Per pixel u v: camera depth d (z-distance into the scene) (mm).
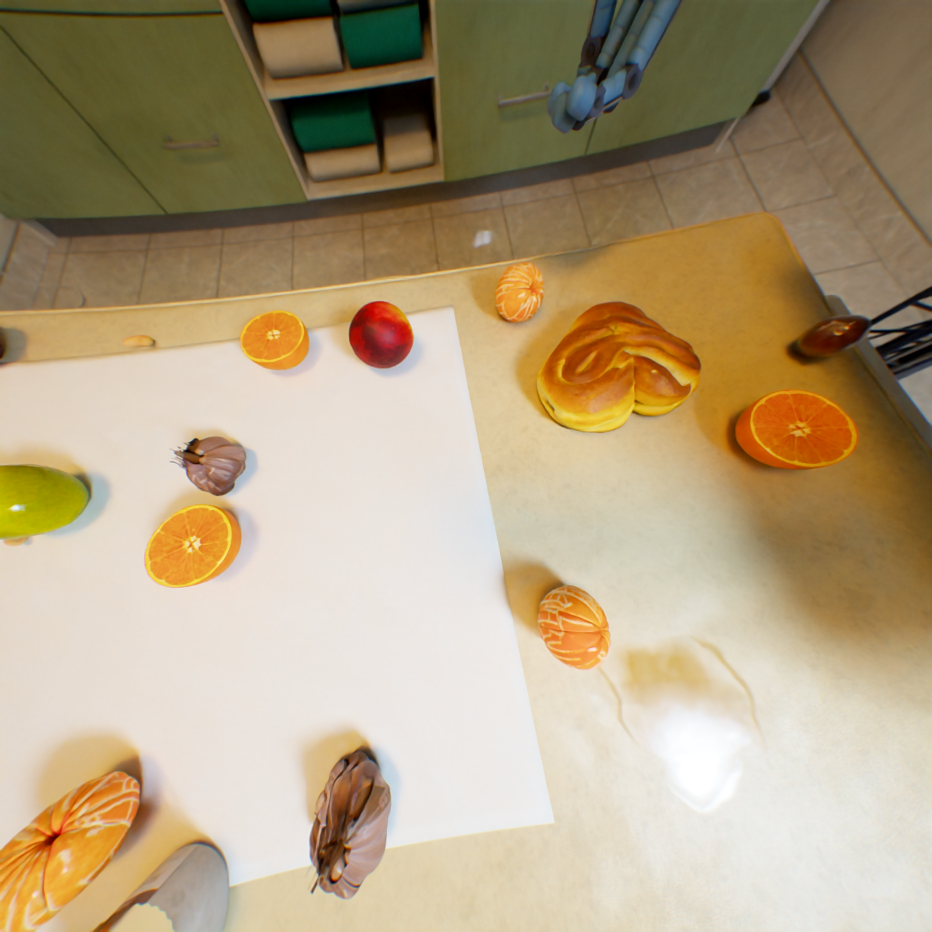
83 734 255
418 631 259
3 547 305
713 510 276
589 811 222
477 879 216
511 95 1101
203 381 350
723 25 1064
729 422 300
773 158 1332
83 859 203
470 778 229
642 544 271
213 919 210
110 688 263
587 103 216
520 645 253
